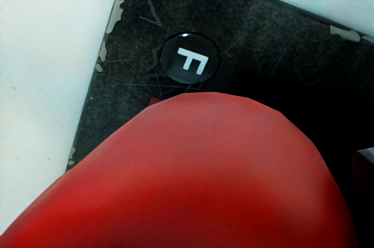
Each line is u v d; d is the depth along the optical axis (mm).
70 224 84
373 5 186
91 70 213
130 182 85
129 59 202
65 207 86
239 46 195
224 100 114
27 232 89
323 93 204
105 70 206
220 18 189
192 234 81
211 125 100
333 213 92
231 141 95
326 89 203
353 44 190
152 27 193
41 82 219
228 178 86
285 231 82
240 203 83
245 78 203
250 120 105
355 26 192
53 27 202
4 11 199
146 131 100
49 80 218
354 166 107
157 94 211
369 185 100
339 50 192
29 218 92
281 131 106
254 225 82
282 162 94
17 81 219
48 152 242
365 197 103
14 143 241
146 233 81
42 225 87
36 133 236
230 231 81
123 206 82
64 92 221
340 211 96
